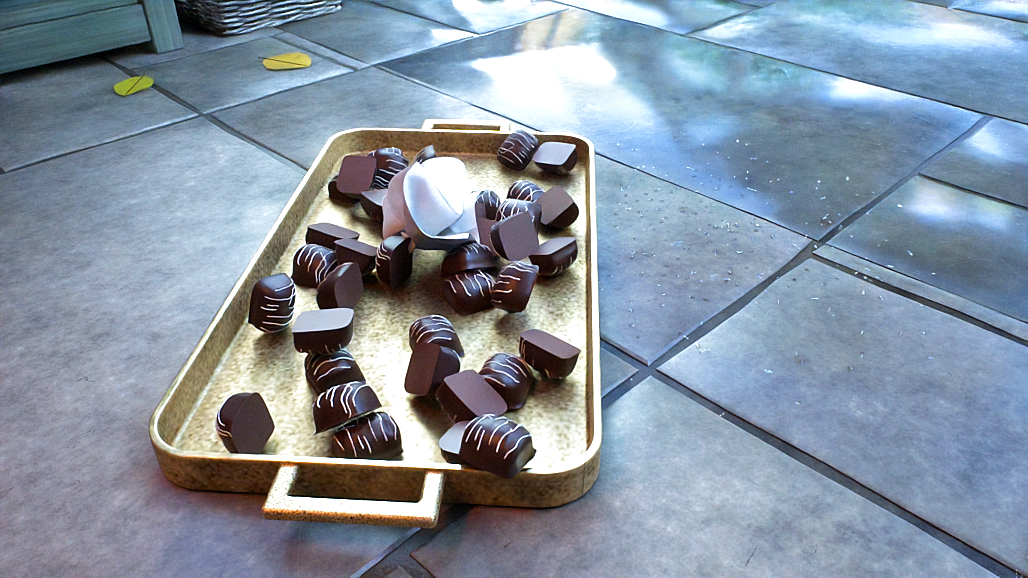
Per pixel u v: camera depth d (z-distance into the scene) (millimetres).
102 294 646
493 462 435
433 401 533
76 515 461
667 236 722
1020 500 470
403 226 652
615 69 1092
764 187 802
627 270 675
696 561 435
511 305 590
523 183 748
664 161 852
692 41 1195
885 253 698
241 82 1051
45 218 750
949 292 651
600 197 784
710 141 894
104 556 438
